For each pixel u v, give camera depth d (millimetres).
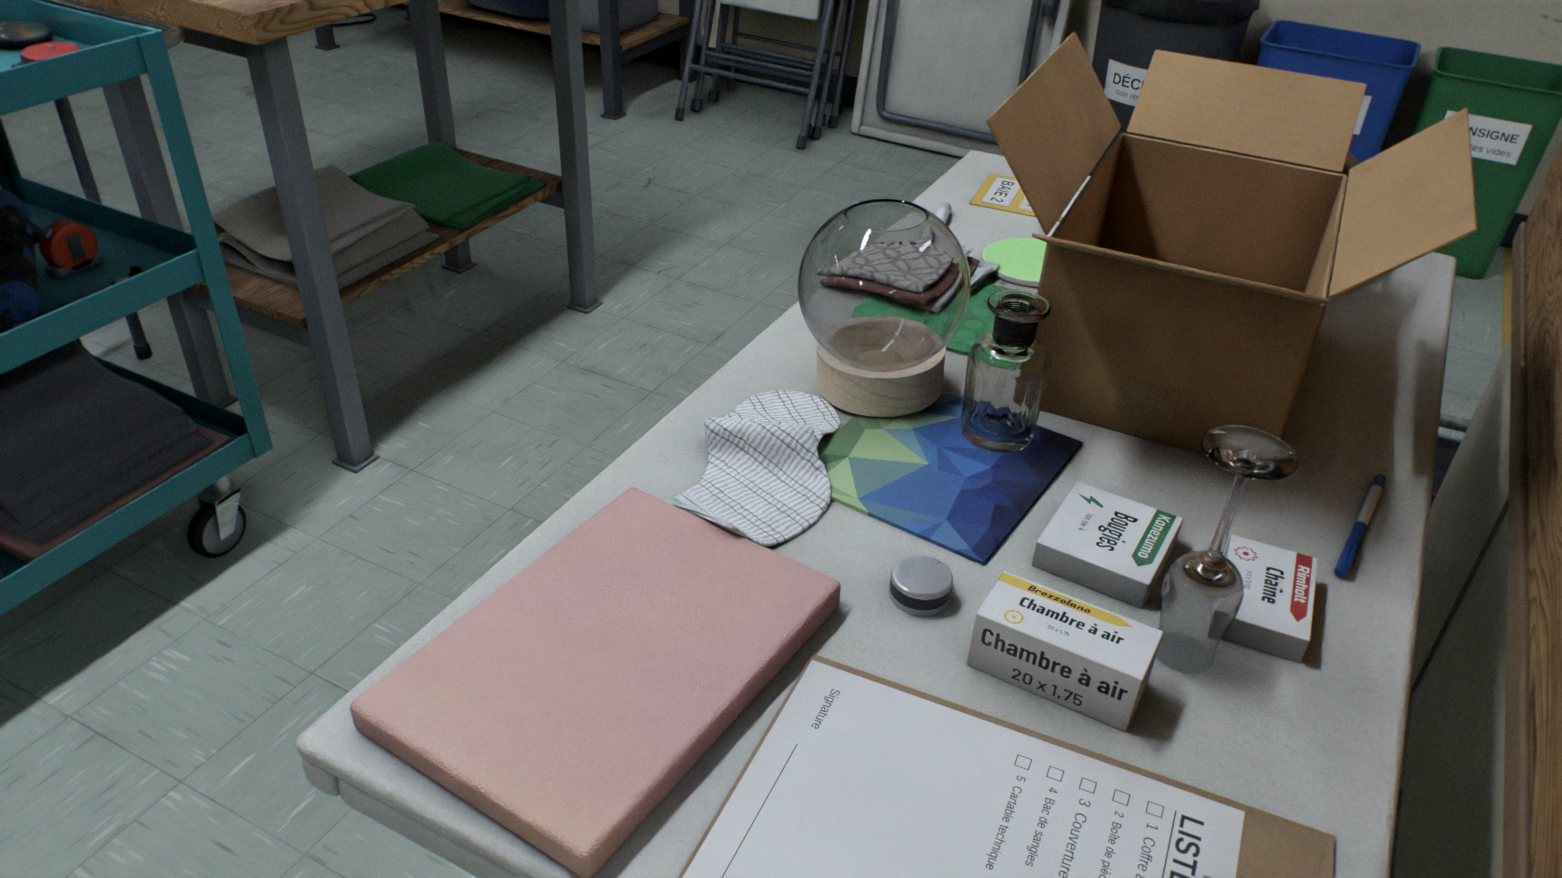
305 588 1868
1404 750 1413
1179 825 671
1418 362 1137
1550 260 1199
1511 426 1088
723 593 785
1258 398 941
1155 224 1205
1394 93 2860
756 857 642
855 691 746
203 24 1647
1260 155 1130
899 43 3519
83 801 1520
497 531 2005
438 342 2517
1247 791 698
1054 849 654
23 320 1519
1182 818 676
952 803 677
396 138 3481
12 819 1493
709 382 1050
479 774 653
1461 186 889
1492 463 1335
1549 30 2892
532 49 4260
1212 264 1201
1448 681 1211
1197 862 651
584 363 2472
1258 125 1143
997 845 655
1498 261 3101
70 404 1793
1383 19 3048
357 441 2109
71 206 1793
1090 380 997
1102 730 732
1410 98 3110
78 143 2146
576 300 2651
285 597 1849
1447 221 851
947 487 929
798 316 1159
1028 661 744
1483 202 2892
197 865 1450
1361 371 1118
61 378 1832
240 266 2123
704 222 3085
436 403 2322
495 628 748
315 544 1957
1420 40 3032
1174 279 920
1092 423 1018
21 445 1701
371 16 4517
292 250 1891
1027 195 938
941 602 809
